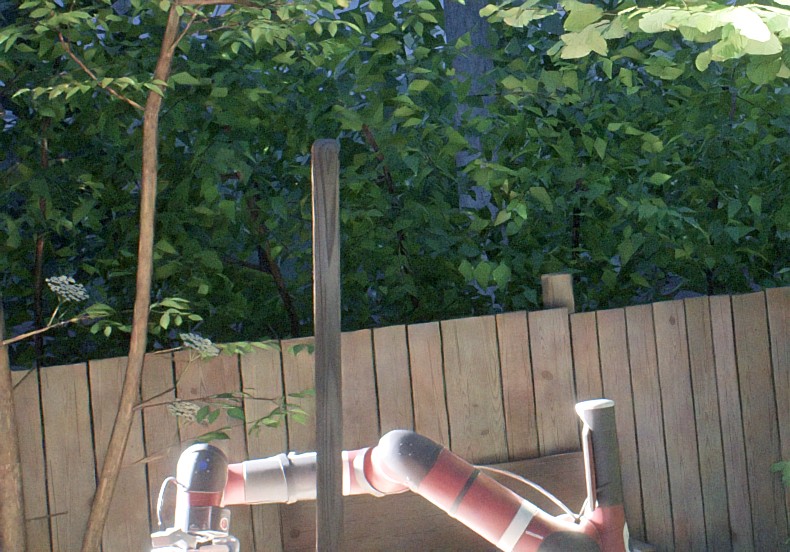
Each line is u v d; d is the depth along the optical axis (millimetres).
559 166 7785
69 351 7116
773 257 7571
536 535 3779
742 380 6730
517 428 6408
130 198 7071
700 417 6660
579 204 7036
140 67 7110
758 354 6761
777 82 7706
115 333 7266
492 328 6407
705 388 6677
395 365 6274
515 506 3794
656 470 6578
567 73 7038
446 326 6349
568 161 7354
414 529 6152
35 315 6738
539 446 6437
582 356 6518
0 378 5451
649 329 6614
